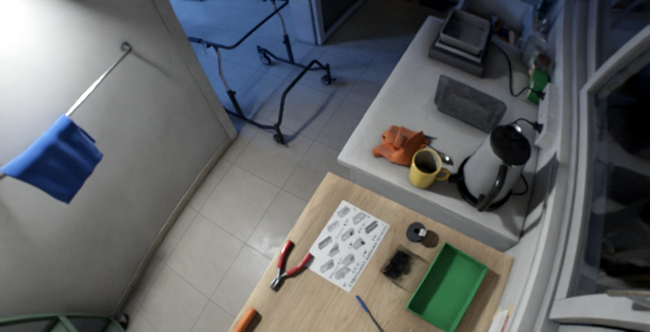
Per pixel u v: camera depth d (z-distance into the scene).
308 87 2.240
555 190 0.637
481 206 0.706
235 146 2.051
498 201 0.782
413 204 0.916
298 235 0.823
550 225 0.599
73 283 1.177
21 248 0.921
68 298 1.173
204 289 1.625
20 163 0.767
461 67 1.039
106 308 1.438
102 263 1.333
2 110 0.741
